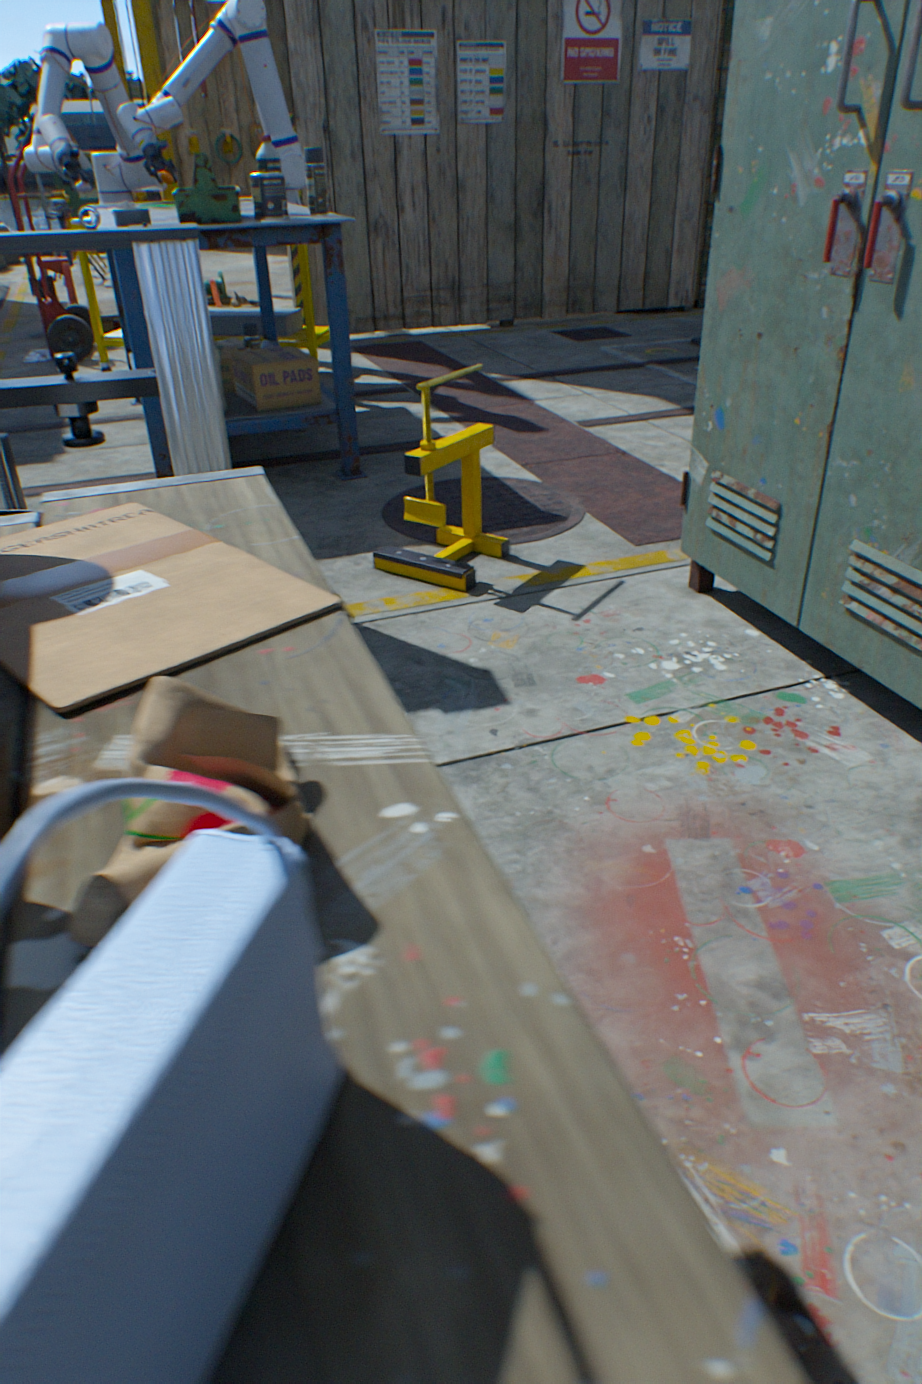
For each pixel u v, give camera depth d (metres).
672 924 1.457
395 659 2.230
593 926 1.460
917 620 1.749
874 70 1.604
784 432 2.004
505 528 2.954
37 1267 0.197
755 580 2.202
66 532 0.851
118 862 0.450
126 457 3.750
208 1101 0.260
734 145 1.978
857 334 1.755
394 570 2.669
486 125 5.545
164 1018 0.249
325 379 4.920
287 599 0.714
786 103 1.813
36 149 4.001
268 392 3.324
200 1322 0.258
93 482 3.466
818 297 1.832
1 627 0.676
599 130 5.776
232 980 0.267
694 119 5.943
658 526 2.945
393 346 5.663
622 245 6.169
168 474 3.222
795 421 1.964
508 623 2.383
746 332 2.059
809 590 2.026
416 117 5.391
